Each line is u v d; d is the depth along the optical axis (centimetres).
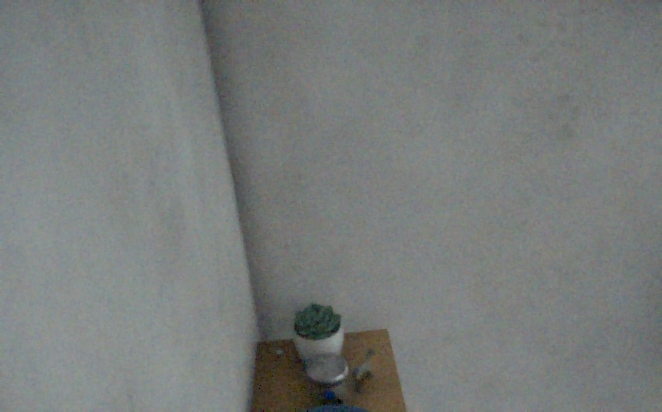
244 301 87.3
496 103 84.1
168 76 54.4
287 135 85.0
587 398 113.0
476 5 77.6
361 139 85.8
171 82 55.3
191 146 61.3
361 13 77.4
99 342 32.4
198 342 55.5
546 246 96.1
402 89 82.5
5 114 25.0
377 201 90.8
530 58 81.2
